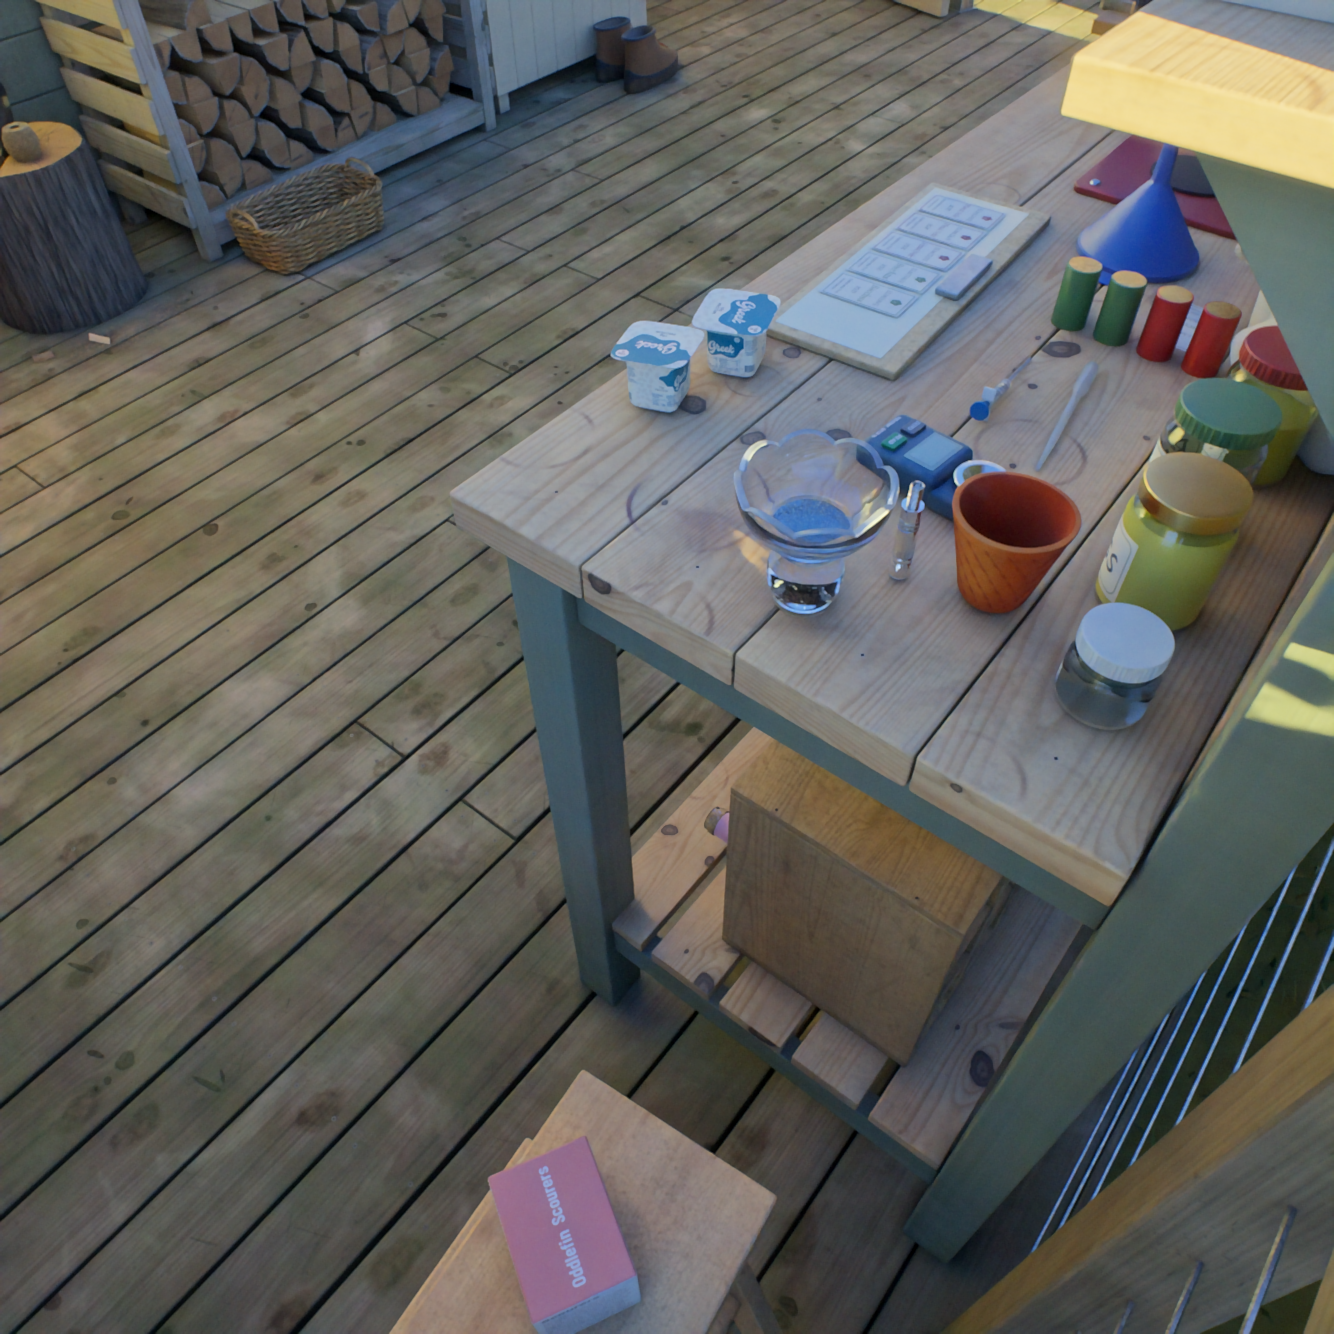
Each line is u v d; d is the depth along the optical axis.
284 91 2.823
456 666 1.818
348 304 2.629
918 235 1.022
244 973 1.448
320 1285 1.191
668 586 0.716
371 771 1.673
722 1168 0.823
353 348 2.494
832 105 3.425
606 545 0.749
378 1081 1.346
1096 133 1.203
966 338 0.915
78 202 2.425
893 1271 1.193
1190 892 0.568
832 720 0.650
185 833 1.601
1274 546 0.734
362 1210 1.244
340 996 1.424
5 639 1.878
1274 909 0.900
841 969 1.079
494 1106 1.334
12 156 2.339
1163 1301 0.588
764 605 0.702
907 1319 1.160
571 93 3.527
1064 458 0.802
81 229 2.453
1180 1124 0.580
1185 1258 0.540
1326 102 0.309
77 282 2.512
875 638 0.681
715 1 4.152
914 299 0.940
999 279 0.982
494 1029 1.391
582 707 0.930
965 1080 1.120
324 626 1.887
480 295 2.646
